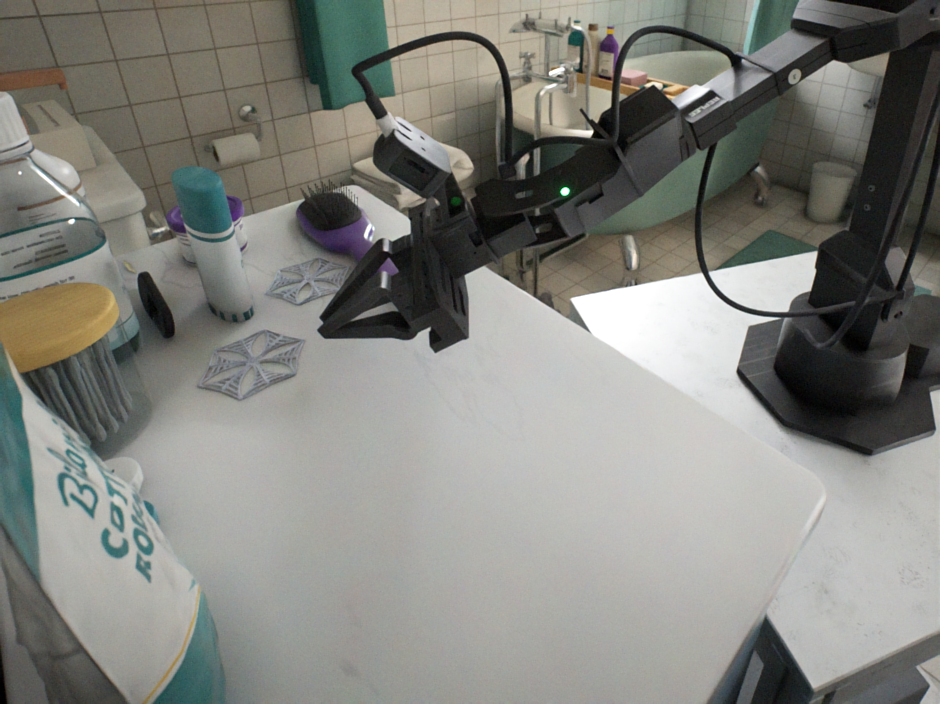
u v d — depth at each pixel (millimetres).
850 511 511
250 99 1558
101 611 167
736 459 366
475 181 2267
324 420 389
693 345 711
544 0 2214
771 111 2348
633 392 418
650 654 267
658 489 346
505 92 405
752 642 410
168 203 1496
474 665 262
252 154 1502
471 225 409
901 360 585
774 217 2538
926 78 480
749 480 352
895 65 504
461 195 410
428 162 369
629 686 256
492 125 2234
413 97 1933
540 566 303
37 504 160
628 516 329
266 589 290
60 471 178
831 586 452
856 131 2521
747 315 768
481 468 357
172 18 1370
